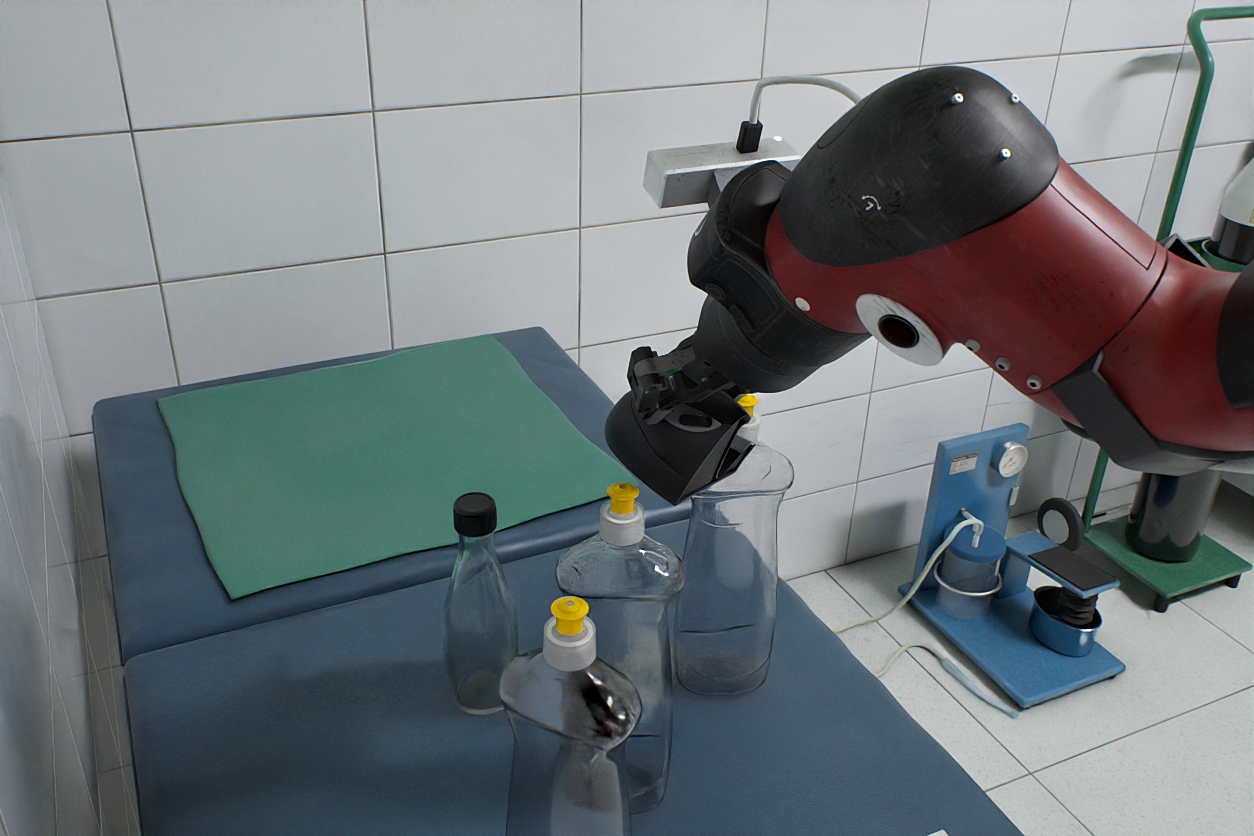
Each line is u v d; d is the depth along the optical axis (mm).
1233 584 2292
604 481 1275
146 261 1469
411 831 846
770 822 861
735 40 1683
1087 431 484
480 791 881
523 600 1093
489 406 1424
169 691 973
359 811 861
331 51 1448
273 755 909
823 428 2130
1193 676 2062
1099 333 461
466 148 1583
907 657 2088
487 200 1632
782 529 2209
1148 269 463
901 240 464
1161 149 2173
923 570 2057
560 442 1349
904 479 2294
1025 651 2065
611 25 1591
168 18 1352
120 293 1474
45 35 1307
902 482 2295
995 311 470
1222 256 1992
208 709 953
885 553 2375
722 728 947
